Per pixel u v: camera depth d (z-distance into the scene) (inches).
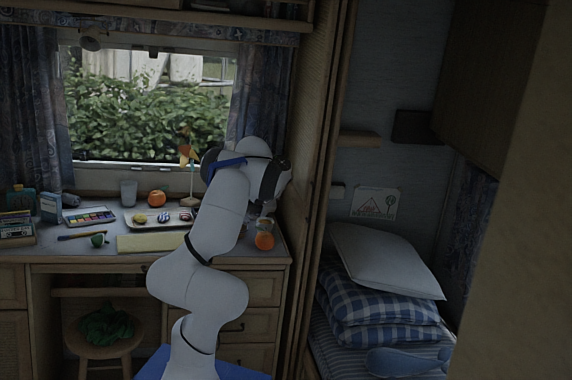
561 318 11.73
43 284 79.32
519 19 68.47
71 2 65.84
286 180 74.75
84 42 69.78
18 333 73.97
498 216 14.00
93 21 72.50
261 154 60.14
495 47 73.26
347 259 80.88
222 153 57.63
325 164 73.13
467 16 80.24
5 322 73.40
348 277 85.10
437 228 101.40
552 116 12.17
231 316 50.85
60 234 75.20
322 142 70.73
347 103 89.10
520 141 13.23
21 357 75.48
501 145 71.38
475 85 77.69
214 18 69.15
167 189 88.43
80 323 81.83
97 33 69.06
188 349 53.30
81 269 71.96
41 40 73.68
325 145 70.92
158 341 100.43
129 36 78.51
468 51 79.72
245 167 56.68
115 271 72.89
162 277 52.04
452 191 97.38
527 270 12.85
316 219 76.59
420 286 78.72
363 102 89.49
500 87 71.93
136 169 85.71
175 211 84.86
